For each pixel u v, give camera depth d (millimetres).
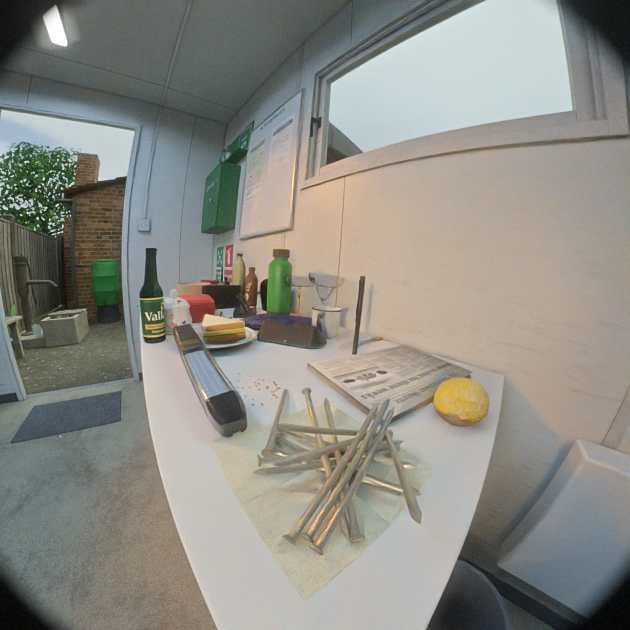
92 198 2654
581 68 180
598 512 179
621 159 179
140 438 942
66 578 270
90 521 453
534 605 255
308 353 499
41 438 685
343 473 161
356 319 487
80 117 788
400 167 544
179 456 177
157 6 437
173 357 402
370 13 457
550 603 233
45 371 1267
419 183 514
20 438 621
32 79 521
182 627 272
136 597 303
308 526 127
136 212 1268
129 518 524
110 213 2951
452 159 434
